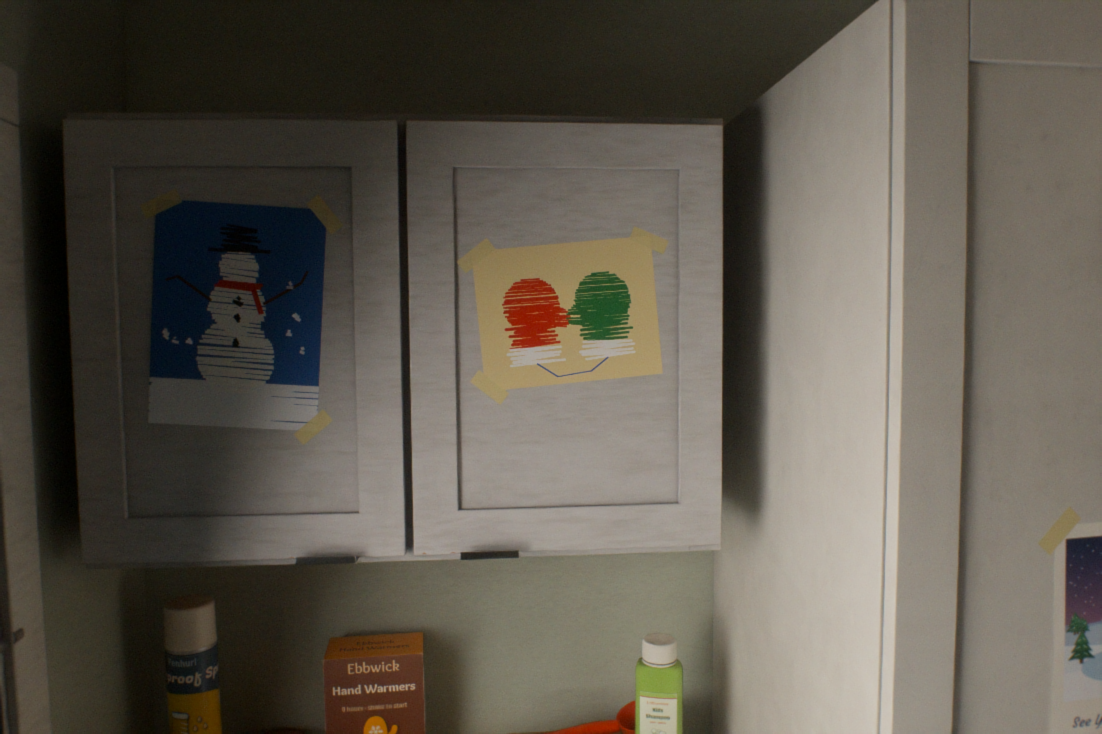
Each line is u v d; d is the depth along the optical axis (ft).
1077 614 2.200
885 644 2.182
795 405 2.798
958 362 2.104
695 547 3.019
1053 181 2.119
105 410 2.725
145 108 3.481
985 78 2.083
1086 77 2.109
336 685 3.369
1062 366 2.154
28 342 2.702
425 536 2.853
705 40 3.688
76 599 2.990
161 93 3.484
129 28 3.454
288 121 2.721
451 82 3.595
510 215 2.830
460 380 2.850
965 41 2.052
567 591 3.792
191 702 3.301
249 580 3.652
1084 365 2.160
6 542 2.495
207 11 3.479
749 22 3.701
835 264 2.459
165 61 3.477
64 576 2.908
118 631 3.329
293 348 2.783
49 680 2.784
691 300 2.888
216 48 3.493
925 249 2.077
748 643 3.336
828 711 2.542
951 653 2.156
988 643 2.185
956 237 2.082
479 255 2.825
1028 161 2.108
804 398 2.717
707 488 2.938
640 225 2.874
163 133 2.686
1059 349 2.150
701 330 2.898
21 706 2.542
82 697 3.012
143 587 3.588
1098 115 2.119
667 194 2.876
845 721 2.418
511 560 3.758
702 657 3.874
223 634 3.656
